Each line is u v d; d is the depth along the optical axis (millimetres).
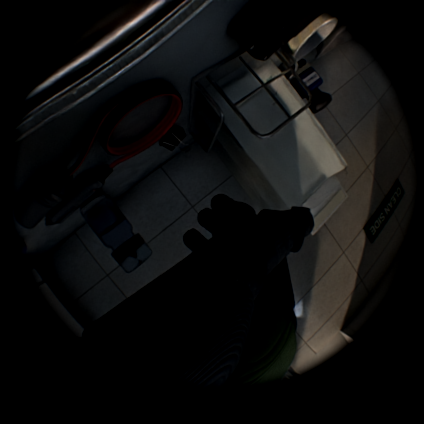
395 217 425
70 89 76
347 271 386
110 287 308
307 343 354
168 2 74
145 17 75
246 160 247
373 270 398
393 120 461
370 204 413
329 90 427
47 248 268
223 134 237
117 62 82
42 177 117
